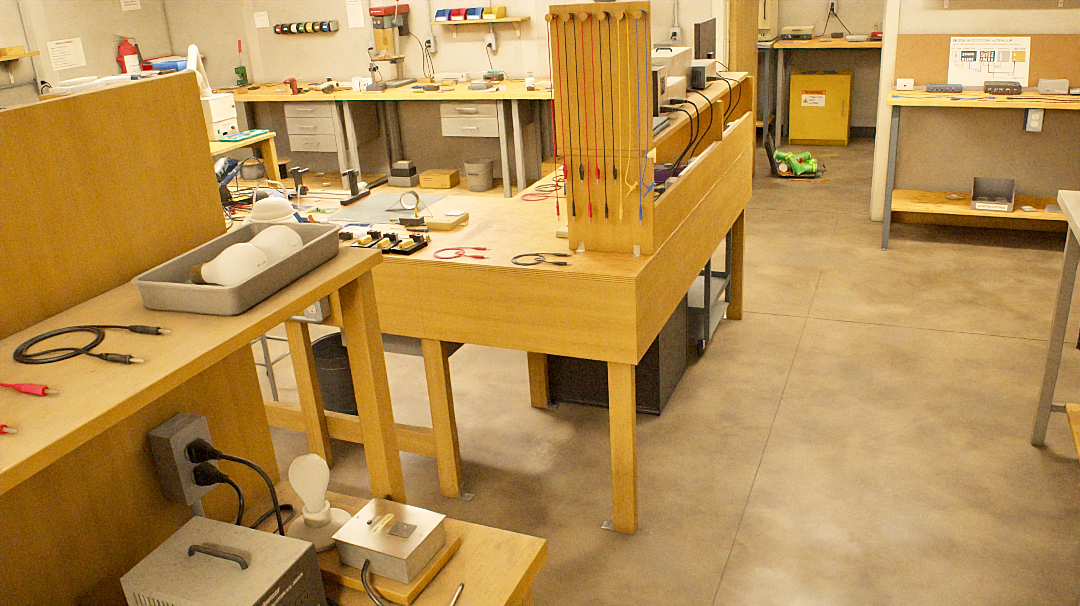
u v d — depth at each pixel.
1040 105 4.228
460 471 2.830
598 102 2.299
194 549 1.061
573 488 2.858
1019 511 2.564
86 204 1.047
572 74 2.298
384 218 2.939
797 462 2.909
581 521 2.686
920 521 2.560
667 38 5.445
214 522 1.135
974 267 4.494
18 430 0.749
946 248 4.796
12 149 0.948
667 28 5.421
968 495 2.661
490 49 5.905
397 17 5.938
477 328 2.520
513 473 2.966
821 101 7.264
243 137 4.631
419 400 3.512
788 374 3.517
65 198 1.019
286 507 1.370
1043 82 4.423
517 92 5.308
